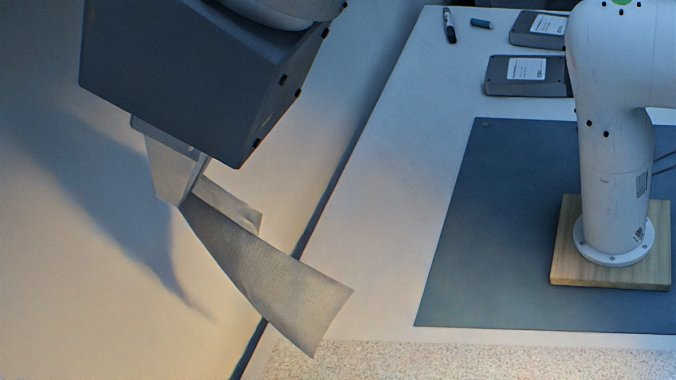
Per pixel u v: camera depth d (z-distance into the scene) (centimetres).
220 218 31.8
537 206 74.5
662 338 62.5
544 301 64.7
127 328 45.8
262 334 63.5
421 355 59.6
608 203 57.6
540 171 78.9
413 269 67.3
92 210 42.4
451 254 68.6
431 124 85.0
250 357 61.5
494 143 82.3
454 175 78.0
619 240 63.4
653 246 68.4
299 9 19.8
